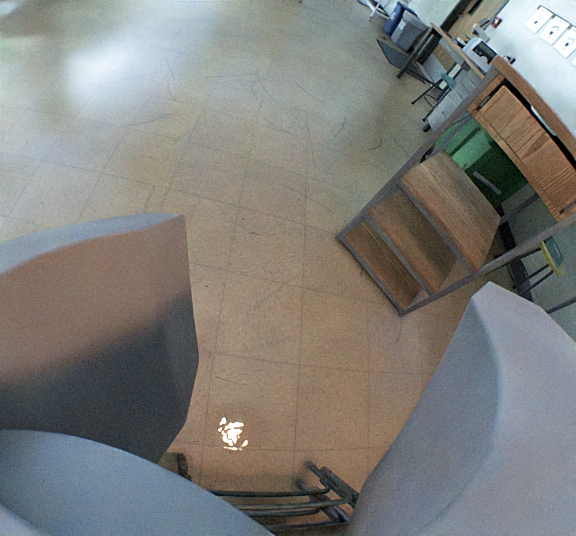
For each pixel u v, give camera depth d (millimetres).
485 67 1826
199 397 865
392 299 1280
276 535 432
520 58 1918
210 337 967
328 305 1187
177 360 83
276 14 2616
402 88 2728
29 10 1421
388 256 1346
